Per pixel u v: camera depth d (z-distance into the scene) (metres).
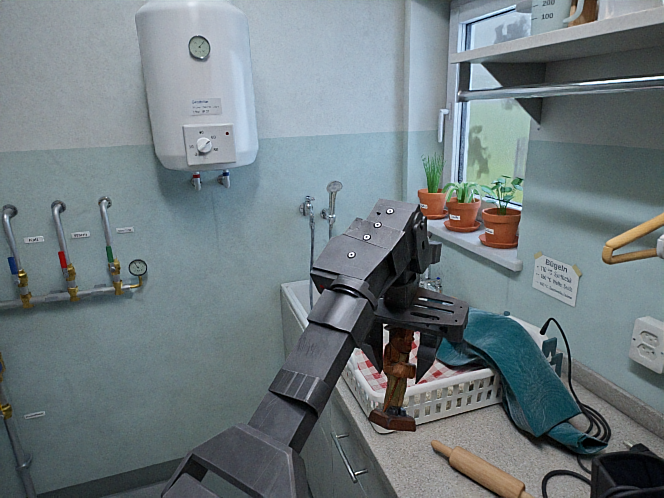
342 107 1.769
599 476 0.687
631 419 0.985
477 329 1.026
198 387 1.909
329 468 1.410
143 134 1.565
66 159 1.510
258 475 0.288
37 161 1.484
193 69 1.244
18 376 1.657
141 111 1.543
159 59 1.246
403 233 0.399
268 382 2.015
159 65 1.252
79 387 1.743
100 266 1.642
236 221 1.759
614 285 1.005
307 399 0.309
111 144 1.541
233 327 1.883
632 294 0.965
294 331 1.694
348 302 0.369
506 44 0.867
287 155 1.751
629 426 0.964
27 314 1.607
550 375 0.936
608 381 1.041
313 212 1.764
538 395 0.913
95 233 1.605
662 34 0.692
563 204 1.114
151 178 1.614
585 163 1.038
